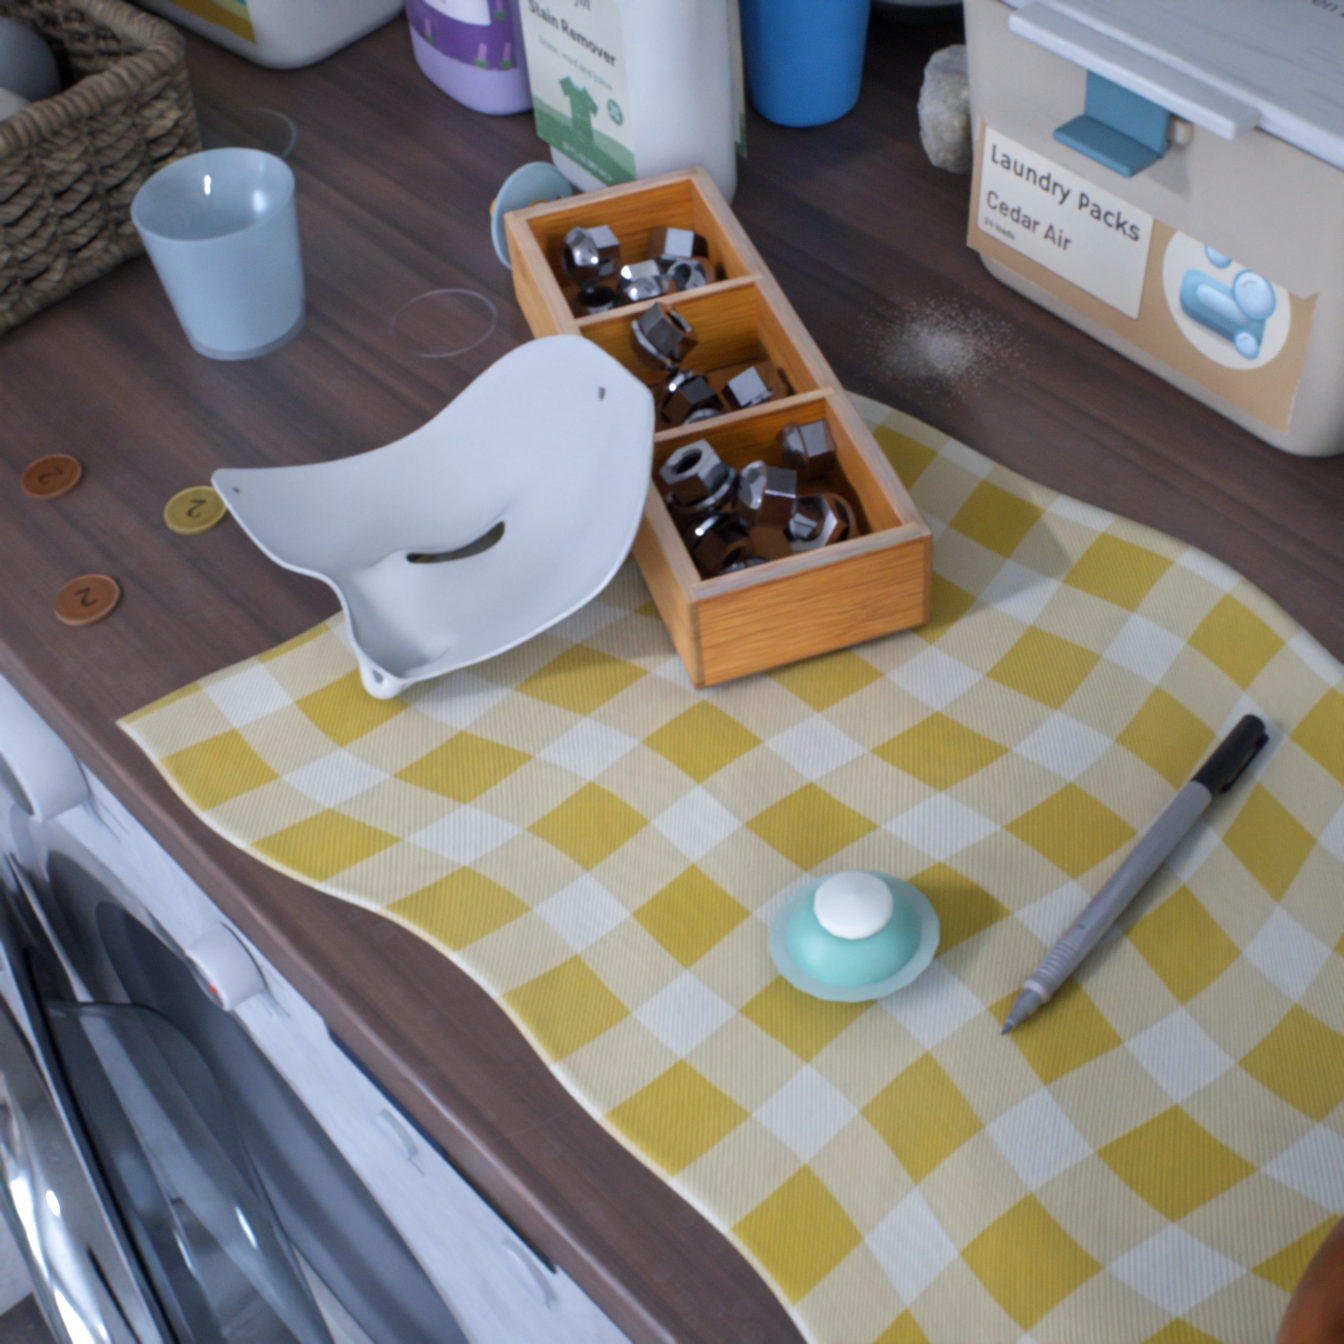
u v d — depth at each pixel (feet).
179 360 2.670
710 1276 1.728
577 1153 1.820
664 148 2.666
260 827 2.101
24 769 2.659
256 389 2.614
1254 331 2.269
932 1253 1.724
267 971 2.476
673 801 2.087
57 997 3.838
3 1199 2.841
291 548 2.333
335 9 3.128
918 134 2.899
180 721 2.208
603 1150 1.821
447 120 3.023
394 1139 2.370
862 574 2.123
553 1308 2.277
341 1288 4.206
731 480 2.202
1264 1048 1.834
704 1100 1.843
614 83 2.613
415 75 3.121
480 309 2.693
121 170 2.729
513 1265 2.245
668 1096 1.848
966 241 2.714
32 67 2.884
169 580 2.380
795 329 2.380
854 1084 1.844
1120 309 2.429
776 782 2.095
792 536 2.237
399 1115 2.339
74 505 2.486
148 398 2.620
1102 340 2.525
